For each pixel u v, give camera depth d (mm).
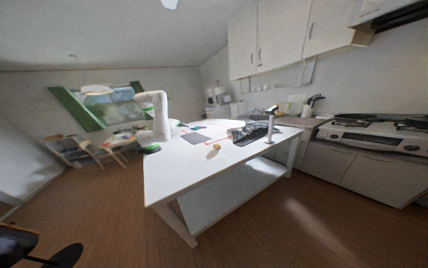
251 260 700
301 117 1318
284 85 1456
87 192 1582
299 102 1378
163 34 1443
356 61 938
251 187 1007
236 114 2152
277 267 657
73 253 878
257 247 754
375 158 768
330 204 942
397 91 851
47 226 1155
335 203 944
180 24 1308
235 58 1480
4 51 1290
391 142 695
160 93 792
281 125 1202
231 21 1321
